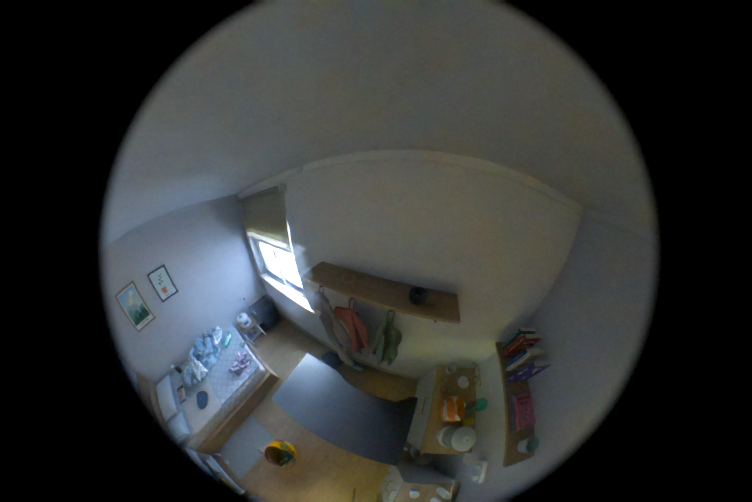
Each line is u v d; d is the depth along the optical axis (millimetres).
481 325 609
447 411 413
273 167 505
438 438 272
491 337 612
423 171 448
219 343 728
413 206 521
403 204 532
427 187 469
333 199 637
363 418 486
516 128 101
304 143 314
